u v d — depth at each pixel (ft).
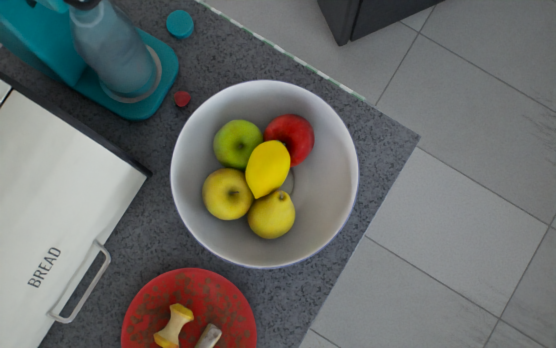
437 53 6.681
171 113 3.551
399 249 6.373
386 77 6.642
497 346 6.230
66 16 3.032
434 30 6.719
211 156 3.394
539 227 6.406
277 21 6.735
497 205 6.439
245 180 3.177
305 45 6.695
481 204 6.441
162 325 3.358
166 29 3.625
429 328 6.256
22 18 2.711
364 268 6.345
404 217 6.421
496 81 6.635
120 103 3.485
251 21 6.735
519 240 6.386
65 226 3.093
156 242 3.443
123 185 3.280
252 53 3.603
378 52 6.683
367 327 6.258
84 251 3.256
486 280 6.326
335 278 3.413
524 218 6.419
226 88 3.247
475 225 6.409
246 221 3.384
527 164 6.503
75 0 2.199
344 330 6.254
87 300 3.397
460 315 6.275
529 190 6.462
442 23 6.731
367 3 5.789
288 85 3.256
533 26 6.726
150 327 3.355
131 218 3.463
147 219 3.462
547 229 6.406
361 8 5.842
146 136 3.531
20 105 2.954
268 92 3.329
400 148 3.520
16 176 2.939
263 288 3.406
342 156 3.308
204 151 3.373
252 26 6.727
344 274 6.336
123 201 3.348
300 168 3.442
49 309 3.230
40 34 2.903
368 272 6.339
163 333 3.251
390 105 6.597
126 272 3.419
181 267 3.423
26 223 2.979
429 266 6.347
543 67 6.658
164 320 3.361
